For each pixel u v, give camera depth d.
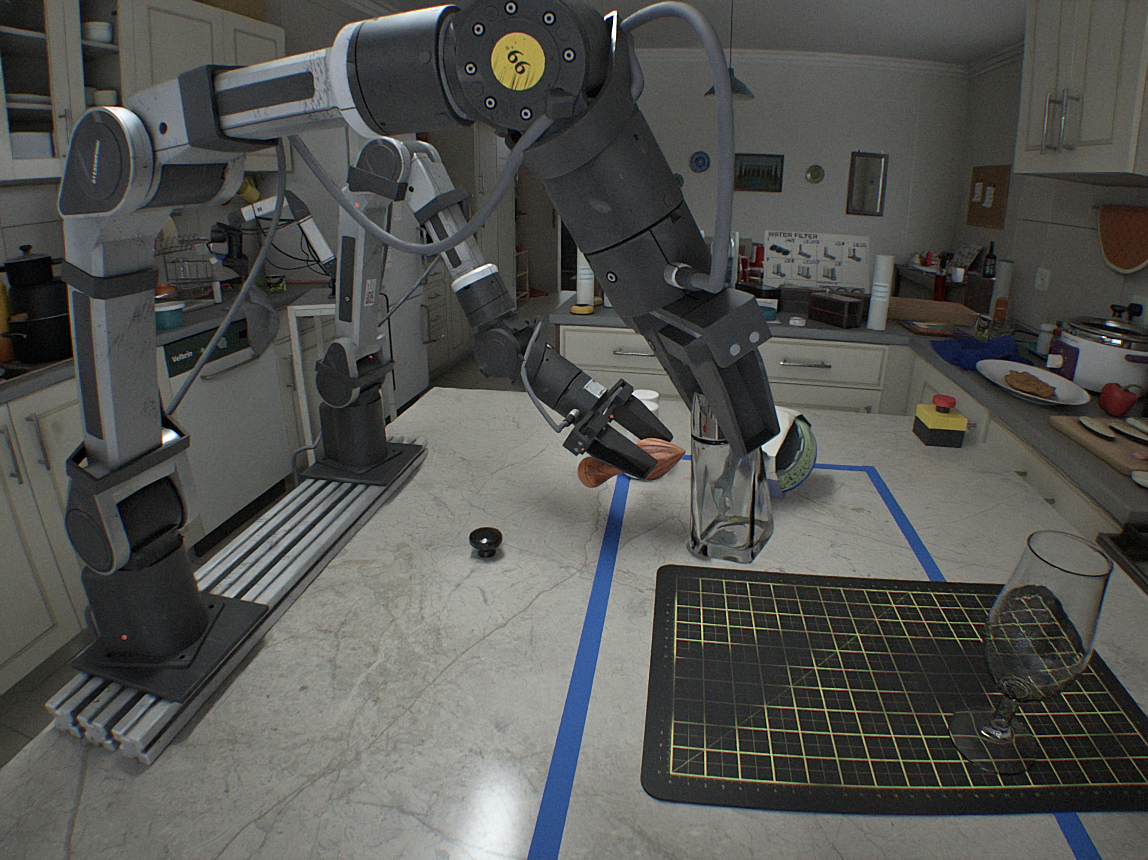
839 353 1.982
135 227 0.359
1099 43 1.175
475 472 0.903
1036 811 0.356
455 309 4.521
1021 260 2.176
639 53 5.535
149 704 0.423
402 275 3.451
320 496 0.761
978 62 4.651
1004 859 0.329
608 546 0.717
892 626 0.564
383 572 0.661
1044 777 0.381
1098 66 1.190
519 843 0.368
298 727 0.452
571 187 0.270
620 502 0.819
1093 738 0.406
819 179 5.623
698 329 0.254
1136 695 0.444
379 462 0.836
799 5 3.861
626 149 0.261
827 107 5.394
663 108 5.708
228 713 0.459
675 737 0.451
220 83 0.287
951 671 0.500
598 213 0.273
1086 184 1.712
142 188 0.304
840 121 5.411
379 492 0.793
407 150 0.666
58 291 1.589
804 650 0.539
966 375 1.486
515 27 0.232
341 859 0.349
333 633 0.563
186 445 0.467
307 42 3.302
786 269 2.378
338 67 0.262
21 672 1.401
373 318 0.789
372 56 0.257
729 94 0.210
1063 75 1.345
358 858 0.351
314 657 0.530
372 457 0.827
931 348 1.756
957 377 1.522
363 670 0.518
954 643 0.534
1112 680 0.462
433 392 1.254
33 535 1.460
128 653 0.459
